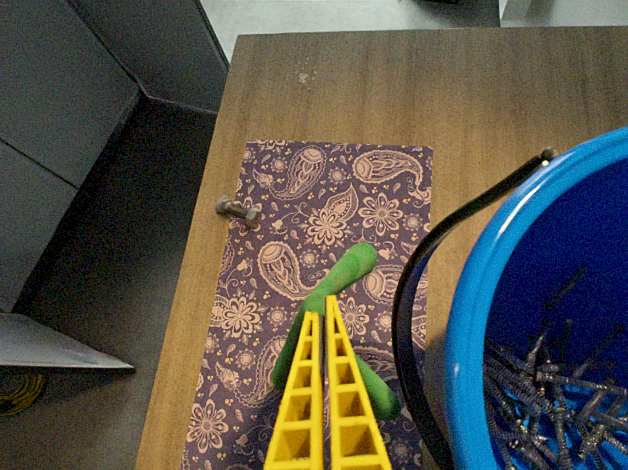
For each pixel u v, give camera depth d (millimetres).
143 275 1479
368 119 524
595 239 299
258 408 423
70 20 1310
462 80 522
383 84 540
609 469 352
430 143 498
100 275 1508
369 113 527
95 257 1539
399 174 490
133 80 1644
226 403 430
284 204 500
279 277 469
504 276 366
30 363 948
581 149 187
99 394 1352
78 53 1374
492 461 154
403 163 494
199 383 441
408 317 330
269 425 415
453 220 258
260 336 448
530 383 367
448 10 1677
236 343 450
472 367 165
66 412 1349
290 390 137
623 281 344
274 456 117
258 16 1840
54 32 1273
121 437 1292
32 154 1324
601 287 371
